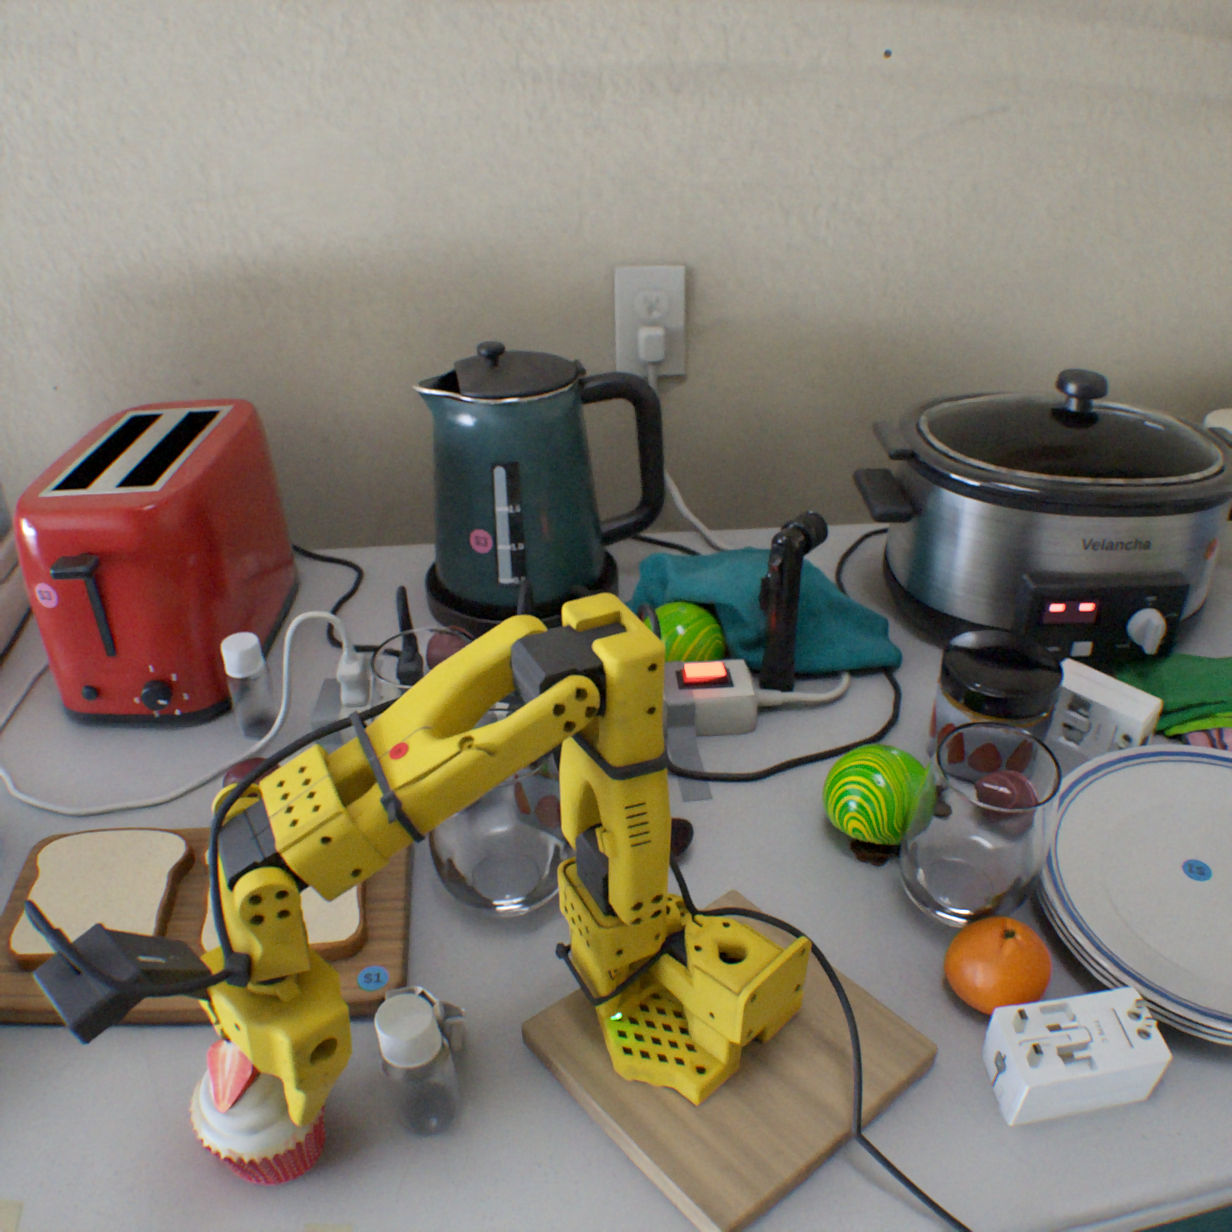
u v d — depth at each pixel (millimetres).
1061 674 676
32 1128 460
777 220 963
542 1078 509
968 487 772
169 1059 509
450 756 369
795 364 1039
